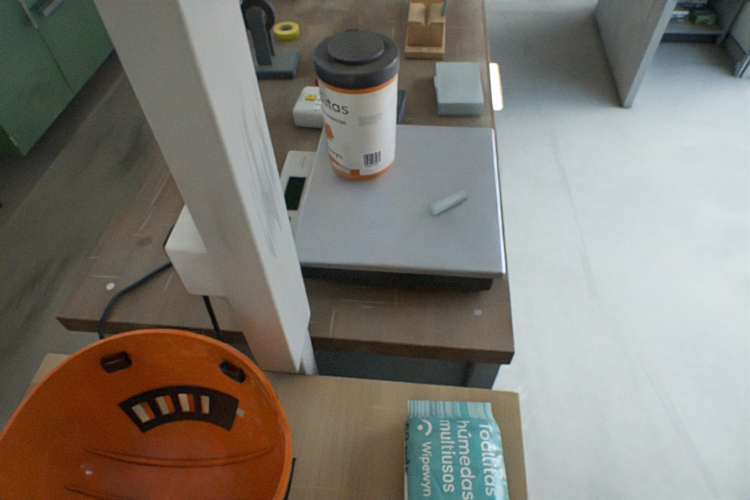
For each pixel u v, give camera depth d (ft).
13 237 6.615
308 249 2.301
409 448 1.796
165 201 2.844
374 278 2.367
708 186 6.905
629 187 6.930
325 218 2.423
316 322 2.312
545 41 9.483
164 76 1.007
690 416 4.890
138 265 2.552
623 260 6.126
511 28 9.830
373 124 2.320
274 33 3.965
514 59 9.105
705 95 8.258
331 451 1.941
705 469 4.578
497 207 2.442
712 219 6.517
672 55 9.061
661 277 5.951
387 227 2.376
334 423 2.010
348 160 2.490
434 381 2.943
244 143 1.259
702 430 4.802
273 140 3.172
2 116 6.538
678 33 9.208
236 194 1.254
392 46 2.235
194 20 0.950
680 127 7.741
